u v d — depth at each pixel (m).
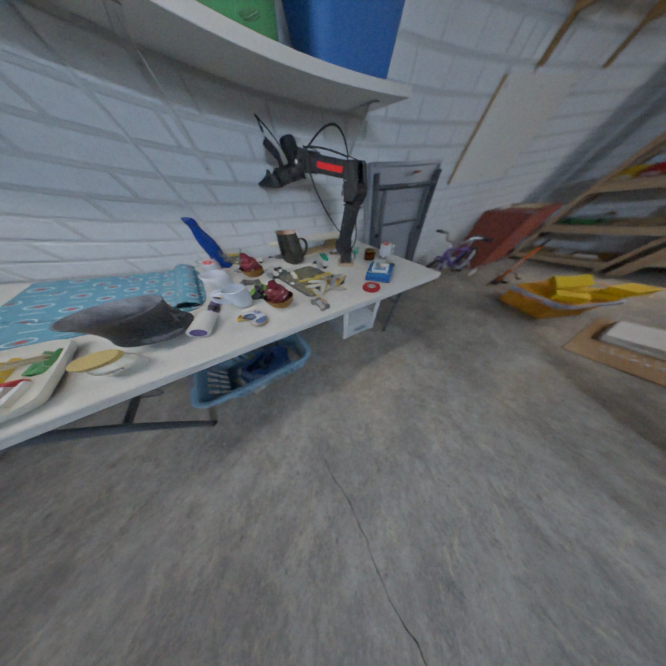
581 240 2.450
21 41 0.520
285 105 0.702
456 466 0.801
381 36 0.592
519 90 1.162
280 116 0.707
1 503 0.806
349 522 0.696
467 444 0.854
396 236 1.383
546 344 1.332
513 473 0.805
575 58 1.275
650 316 1.598
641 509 0.794
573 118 1.648
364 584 0.639
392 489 0.745
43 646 0.639
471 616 0.629
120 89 0.570
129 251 0.750
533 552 0.697
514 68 1.098
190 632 0.619
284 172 0.707
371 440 0.845
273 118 0.701
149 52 0.567
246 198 0.793
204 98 0.621
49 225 0.652
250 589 0.639
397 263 0.940
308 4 0.531
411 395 1.004
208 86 0.615
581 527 0.743
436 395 1.009
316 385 1.041
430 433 0.874
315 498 0.728
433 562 0.664
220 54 0.510
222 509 0.723
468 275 2.166
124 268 0.781
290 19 0.581
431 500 0.735
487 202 1.893
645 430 0.972
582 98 1.543
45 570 0.702
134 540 0.707
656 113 2.035
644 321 1.551
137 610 0.643
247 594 0.636
